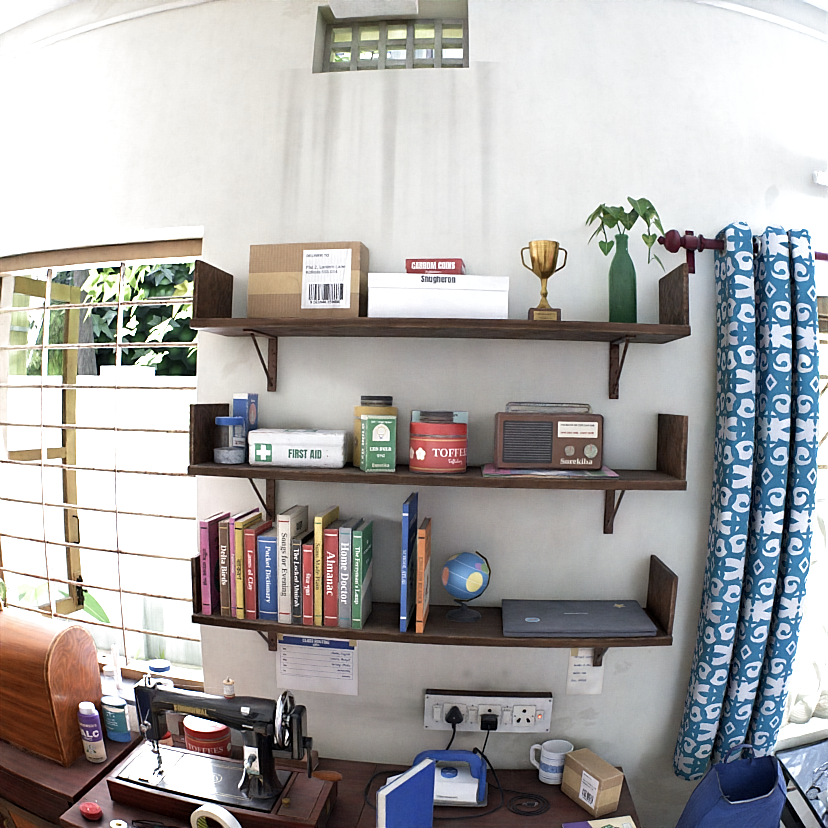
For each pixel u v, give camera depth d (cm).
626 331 135.4
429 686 164.6
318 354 166.0
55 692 143.7
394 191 163.4
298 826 122.8
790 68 150.7
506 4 159.3
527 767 162.3
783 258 137.9
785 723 158.3
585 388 159.5
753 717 144.3
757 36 151.5
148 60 170.1
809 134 151.0
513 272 160.7
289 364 166.8
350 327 142.0
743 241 138.8
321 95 164.9
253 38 166.7
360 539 143.6
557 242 145.6
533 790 149.1
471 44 160.6
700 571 157.0
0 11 159.5
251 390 168.0
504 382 161.5
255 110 166.8
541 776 153.2
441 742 164.6
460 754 146.4
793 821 125.2
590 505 159.8
